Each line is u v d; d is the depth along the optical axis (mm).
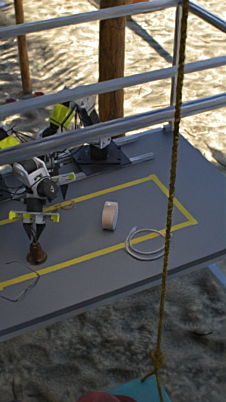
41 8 5713
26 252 1877
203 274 2730
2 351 2381
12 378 2268
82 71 4509
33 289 1746
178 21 2136
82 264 1832
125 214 2029
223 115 3934
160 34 5105
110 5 3042
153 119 1389
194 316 2526
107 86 1475
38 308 1685
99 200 2094
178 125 1002
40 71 4515
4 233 1953
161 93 4194
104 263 1835
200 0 5864
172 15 5505
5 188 2114
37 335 2447
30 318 1654
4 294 1729
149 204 2073
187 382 2251
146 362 2331
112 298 1783
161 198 2100
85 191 2138
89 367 2317
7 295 1726
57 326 2488
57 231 1960
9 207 2066
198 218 2008
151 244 1904
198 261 1856
